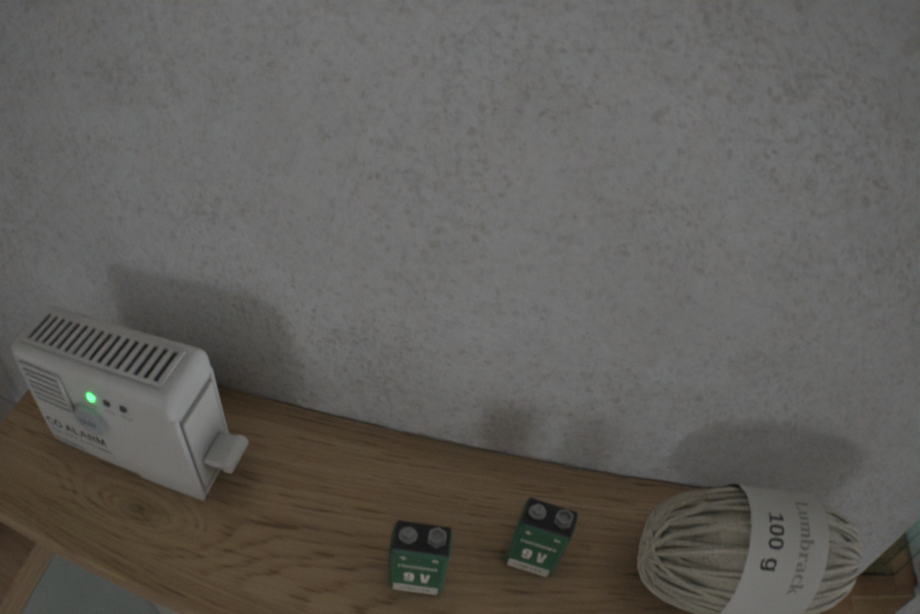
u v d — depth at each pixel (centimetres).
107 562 25.9
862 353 25.4
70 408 27.4
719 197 22.7
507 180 24.5
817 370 26.7
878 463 29.7
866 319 24.2
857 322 24.4
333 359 33.2
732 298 25.5
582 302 27.5
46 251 33.5
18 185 30.5
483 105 22.7
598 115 21.9
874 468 30.0
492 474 33.6
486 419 33.6
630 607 27.2
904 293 22.7
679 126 21.4
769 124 20.3
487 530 30.6
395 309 30.1
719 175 22.2
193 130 25.9
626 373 29.5
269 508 30.3
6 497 27.3
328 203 27.0
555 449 34.0
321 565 28.0
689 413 30.3
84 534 26.8
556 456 34.4
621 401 30.7
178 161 27.2
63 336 26.9
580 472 34.1
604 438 32.7
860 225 21.6
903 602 133.6
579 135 22.6
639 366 29.0
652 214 24.0
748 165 21.6
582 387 30.7
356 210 27.0
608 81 21.0
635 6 19.0
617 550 30.0
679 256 24.9
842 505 32.6
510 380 31.4
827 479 31.3
